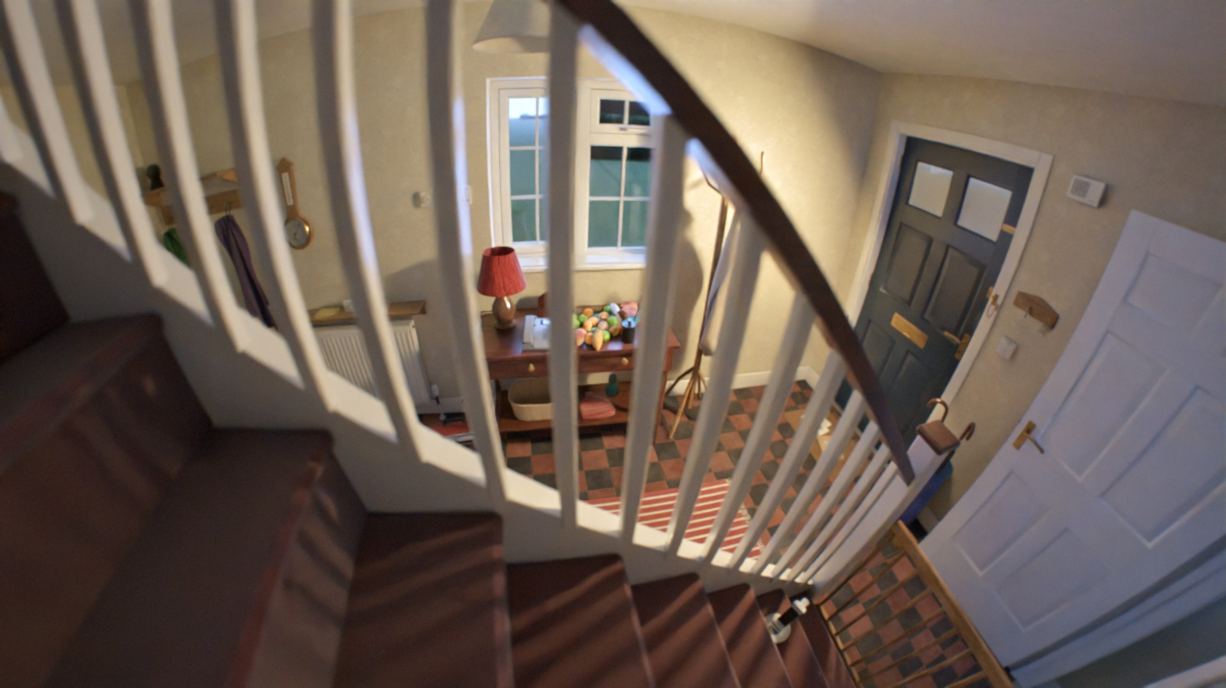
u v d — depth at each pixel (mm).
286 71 1272
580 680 518
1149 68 417
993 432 1397
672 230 402
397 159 1685
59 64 484
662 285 435
